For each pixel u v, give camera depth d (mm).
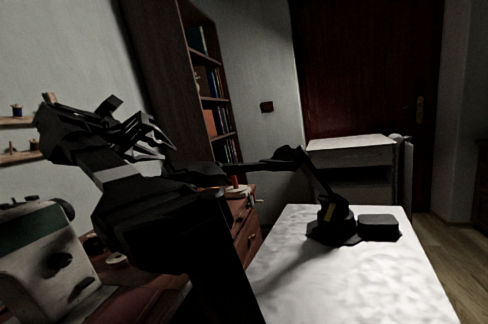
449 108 1538
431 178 1856
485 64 1338
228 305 188
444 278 1248
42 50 809
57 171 811
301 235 838
